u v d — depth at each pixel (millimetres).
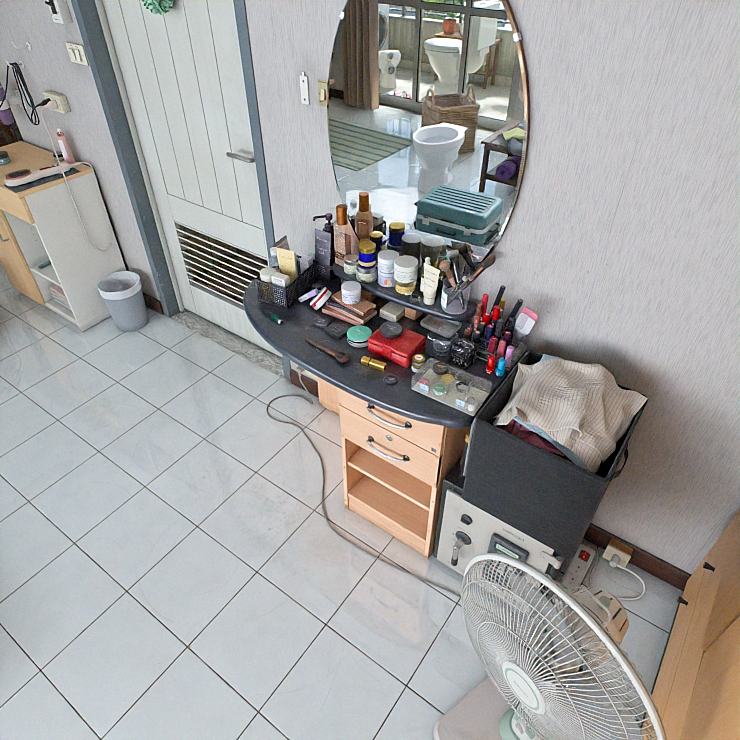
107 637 1716
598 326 1498
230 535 1983
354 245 1879
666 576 1823
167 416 2428
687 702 1163
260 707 1568
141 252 2791
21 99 2590
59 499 2103
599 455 1299
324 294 1738
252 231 2313
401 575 1865
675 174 1194
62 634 1724
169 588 1835
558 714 966
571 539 1391
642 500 1731
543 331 1612
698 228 1224
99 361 2711
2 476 2186
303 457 2251
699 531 1665
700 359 1380
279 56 1644
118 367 2676
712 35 1035
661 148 1183
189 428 2374
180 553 1931
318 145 1738
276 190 1962
